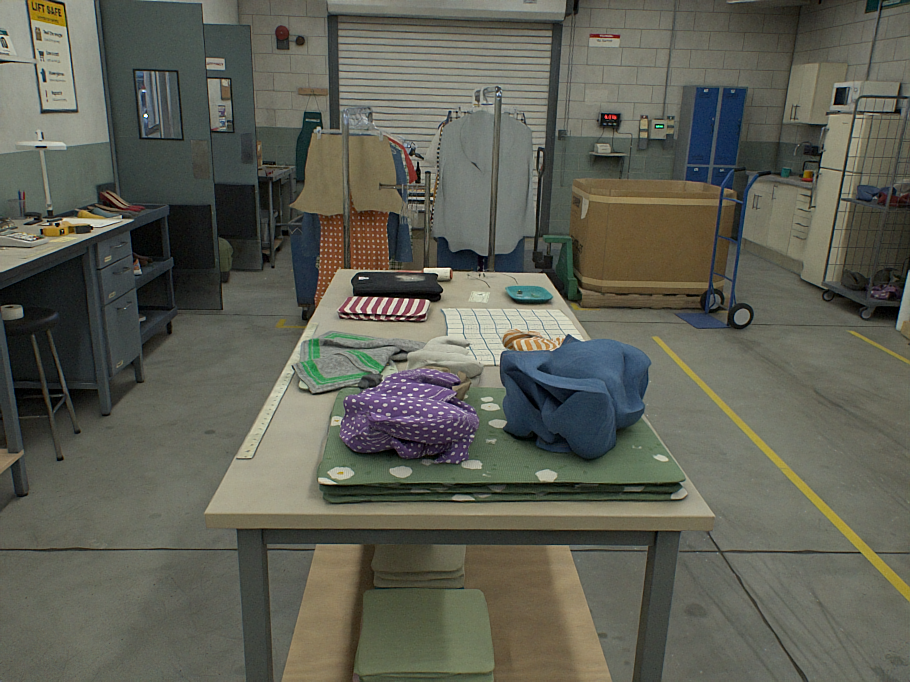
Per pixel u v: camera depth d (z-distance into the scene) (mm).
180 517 2839
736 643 2260
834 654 2230
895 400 4254
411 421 1242
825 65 7670
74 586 2426
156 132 7702
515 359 1413
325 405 1662
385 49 8579
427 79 8694
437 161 4183
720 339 5297
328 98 8765
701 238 5915
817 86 7729
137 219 4281
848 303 6439
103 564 2543
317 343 2050
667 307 6121
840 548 2777
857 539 2838
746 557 2699
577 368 1471
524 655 1826
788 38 8771
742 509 3025
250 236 6815
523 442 1406
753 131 9073
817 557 2715
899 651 2254
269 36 8541
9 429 2862
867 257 6534
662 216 5851
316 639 1858
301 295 5327
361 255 3761
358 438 1306
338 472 1274
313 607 1974
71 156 4545
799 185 7361
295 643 1842
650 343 5154
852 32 7610
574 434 1296
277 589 2439
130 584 2443
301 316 5534
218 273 5478
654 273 5986
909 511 3056
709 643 2256
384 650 1608
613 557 2671
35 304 3569
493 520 1243
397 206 3605
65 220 3813
